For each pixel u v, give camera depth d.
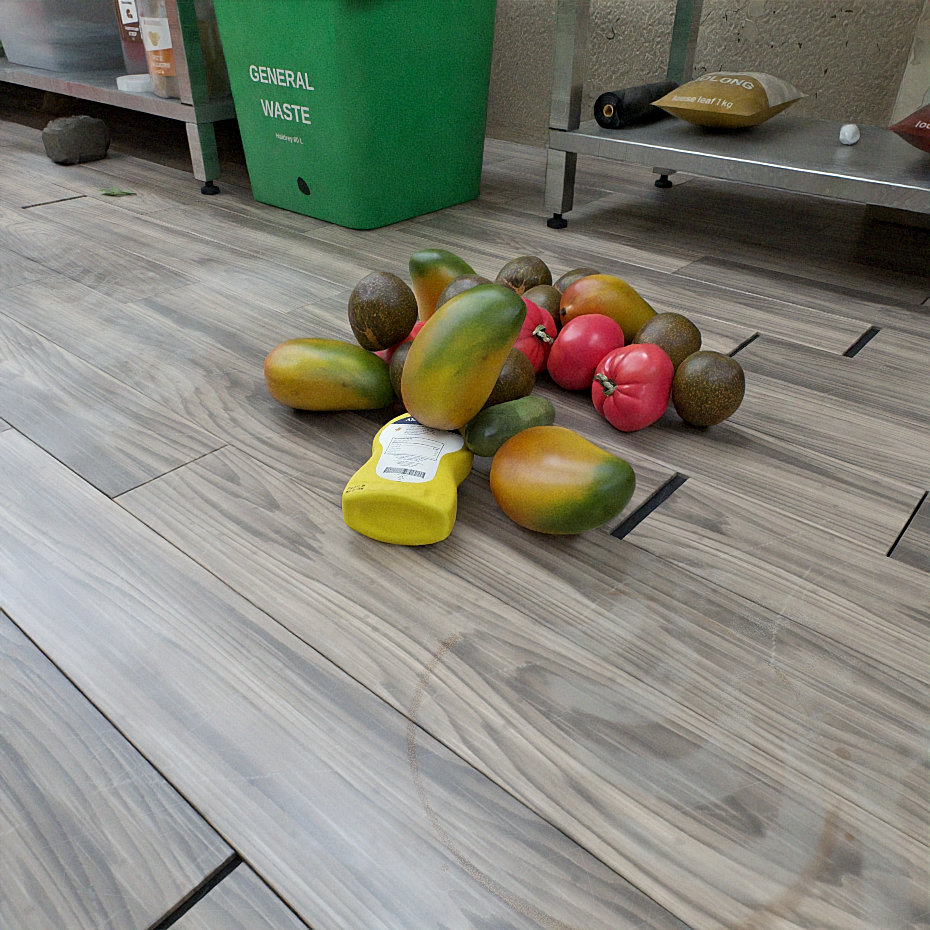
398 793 0.473
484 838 0.450
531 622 0.596
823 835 0.455
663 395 0.807
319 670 0.554
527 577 0.640
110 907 0.415
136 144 2.045
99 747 0.498
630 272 1.264
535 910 0.416
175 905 0.418
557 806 0.468
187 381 0.924
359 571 0.643
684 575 0.645
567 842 0.448
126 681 0.543
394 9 1.272
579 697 0.537
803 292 1.197
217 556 0.657
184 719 0.517
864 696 0.541
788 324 1.091
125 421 0.843
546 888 0.426
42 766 0.486
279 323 1.071
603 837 0.452
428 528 0.653
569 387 0.896
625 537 0.686
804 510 0.723
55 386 0.908
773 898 0.424
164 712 0.521
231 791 0.473
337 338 1.032
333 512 0.711
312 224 1.465
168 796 0.470
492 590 0.626
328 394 0.816
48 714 0.519
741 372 0.785
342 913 0.414
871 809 0.469
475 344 0.662
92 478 0.751
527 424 0.738
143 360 0.969
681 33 1.568
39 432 0.821
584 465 0.622
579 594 0.624
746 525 0.702
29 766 0.486
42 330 1.041
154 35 1.531
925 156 1.226
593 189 1.715
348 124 1.324
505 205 1.595
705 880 0.431
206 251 1.325
